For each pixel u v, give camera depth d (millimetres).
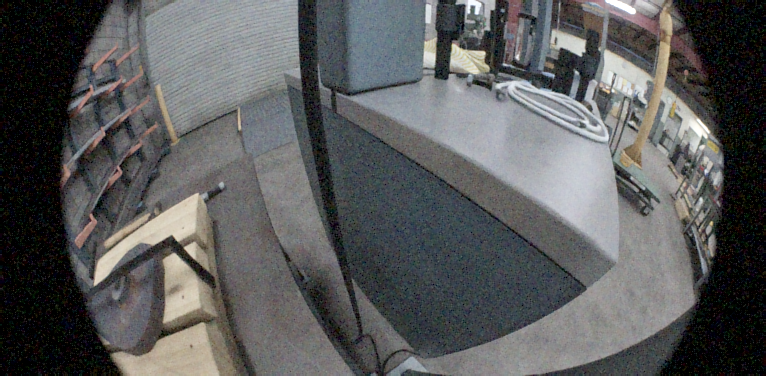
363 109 197
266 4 2155
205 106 2354
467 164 125
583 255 74
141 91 1291
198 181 401
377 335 655
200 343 94
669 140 3395
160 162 1621
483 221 131
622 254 754
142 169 1245
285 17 2518
